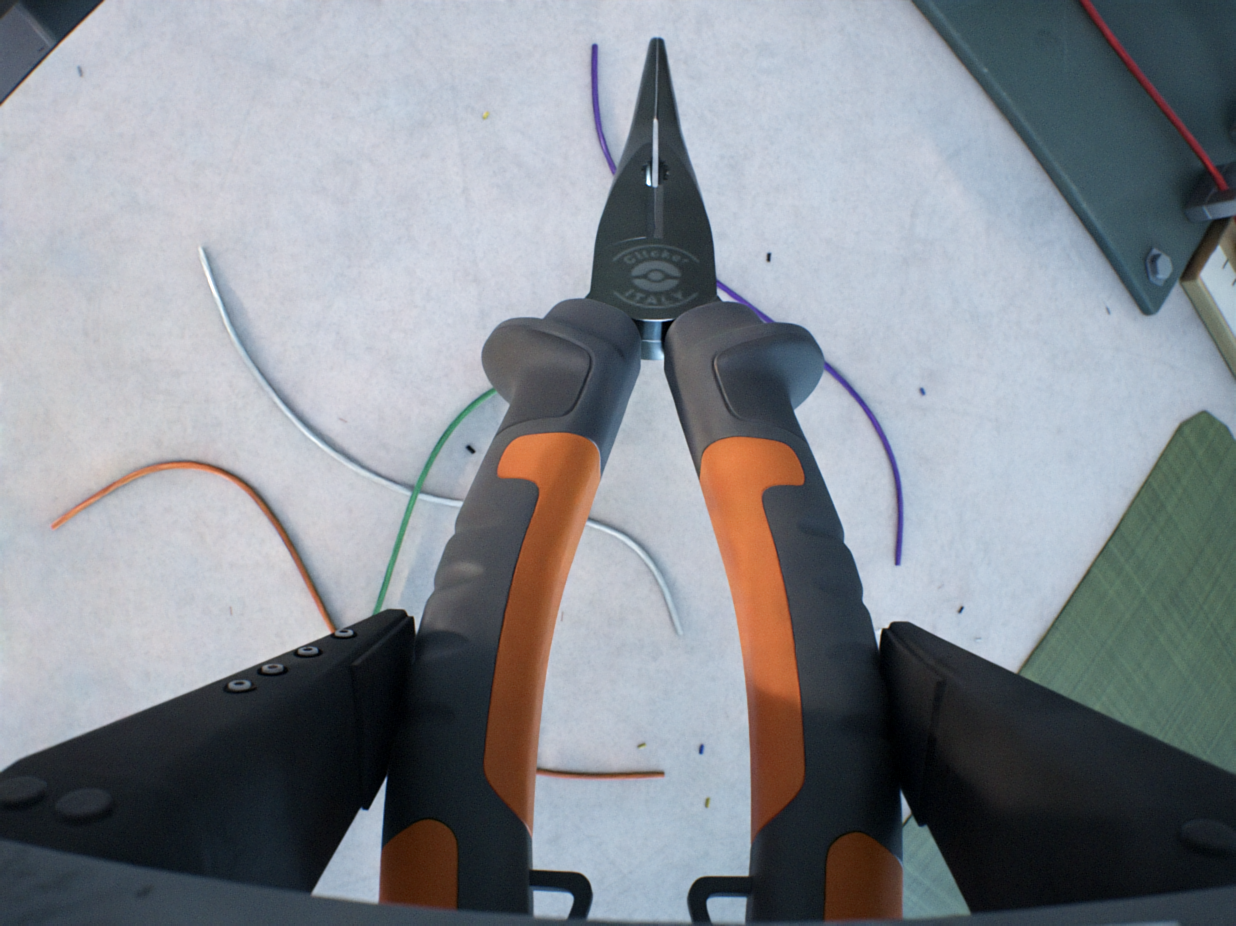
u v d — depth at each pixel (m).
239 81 0.220
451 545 0.123
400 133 0.235
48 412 0.213
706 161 0.262
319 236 0.231
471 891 0.090
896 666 0.110
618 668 0.267
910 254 0.286
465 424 0.248
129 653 0.224
